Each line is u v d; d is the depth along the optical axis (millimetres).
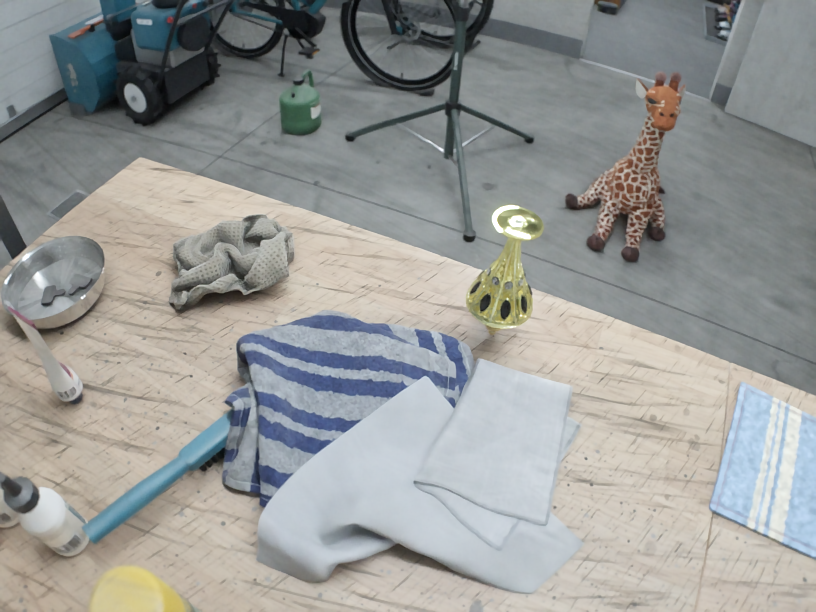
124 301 646
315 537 462
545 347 621
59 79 2823
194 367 585
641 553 457
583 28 3299
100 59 2539
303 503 478
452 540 449
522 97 2978
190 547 450
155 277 675
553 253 2083
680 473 513
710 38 4118
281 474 483
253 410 495
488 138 2640
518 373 573
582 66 3374
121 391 557
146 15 2279
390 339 569
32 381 556
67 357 583
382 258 711
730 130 2942
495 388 564
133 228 740
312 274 687
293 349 550
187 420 539
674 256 2108
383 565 451
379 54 3319
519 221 511
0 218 749
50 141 2610
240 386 571
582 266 2041
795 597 417
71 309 589
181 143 2554
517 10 3415
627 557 455
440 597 433
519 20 3460
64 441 510
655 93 1715
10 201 2244
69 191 2289
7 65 2463
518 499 492
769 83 2829
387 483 490
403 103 2856
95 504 467
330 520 461
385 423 526
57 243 663
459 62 2060
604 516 484
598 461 524
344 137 2597
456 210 2236
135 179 823
